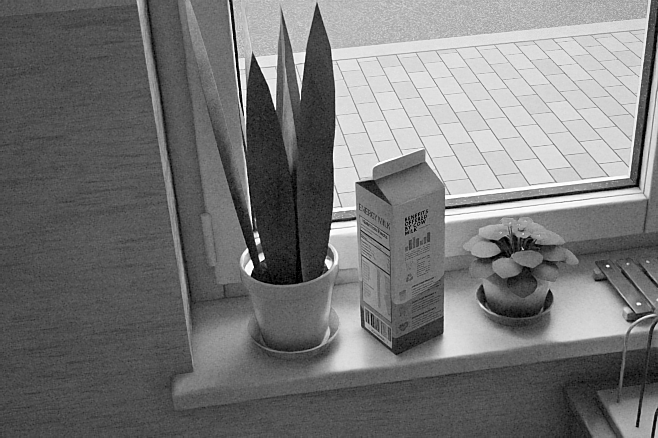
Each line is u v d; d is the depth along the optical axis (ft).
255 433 4.394
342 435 4.474
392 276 4.005
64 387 4.120
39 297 3.886
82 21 3.365
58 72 3.442
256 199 3.801
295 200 3.963
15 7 3.310
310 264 4.046
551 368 4.451
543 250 4.220
